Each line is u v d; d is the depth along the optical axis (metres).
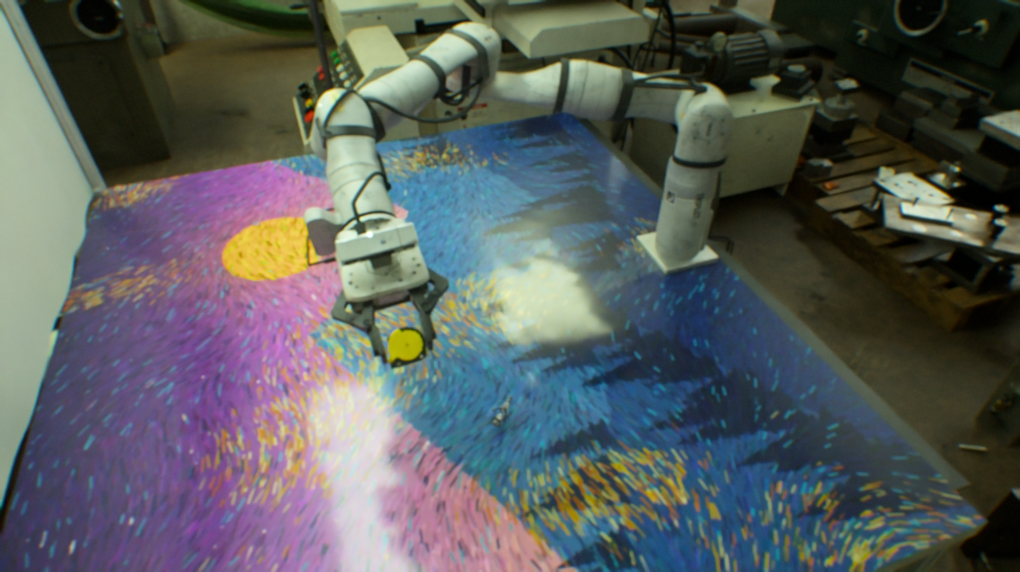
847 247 2.699
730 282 1.217
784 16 4.681
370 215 0.761
